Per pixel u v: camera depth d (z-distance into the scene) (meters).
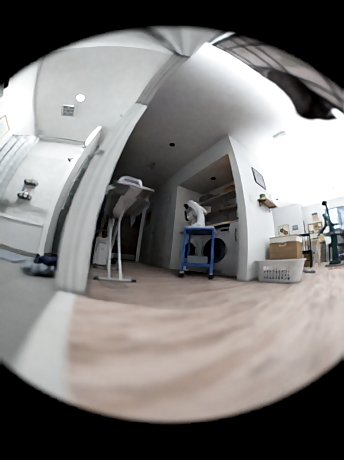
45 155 1.934
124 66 0.651
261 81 0.664
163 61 0.612
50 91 0.699
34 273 0.568
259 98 1.022
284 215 4.655
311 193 3.230
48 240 1.376
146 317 0.429
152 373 0.125
